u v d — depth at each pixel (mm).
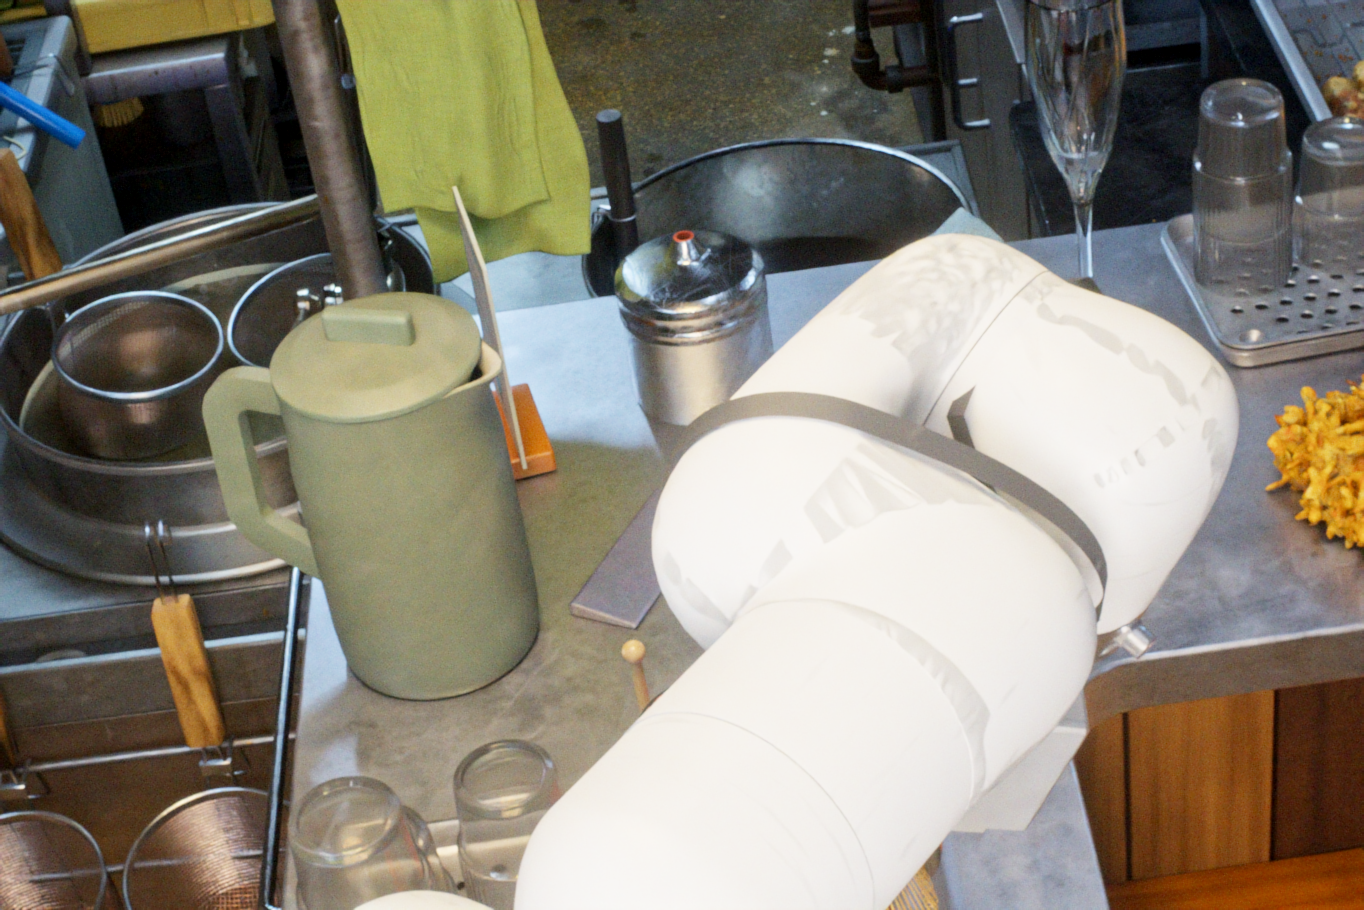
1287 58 1874
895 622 665
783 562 689
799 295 1778
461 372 1392
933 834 660
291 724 2033
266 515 1520
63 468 2090
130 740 2035
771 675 648
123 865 2053
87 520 2121
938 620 670
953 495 699
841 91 3937
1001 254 776
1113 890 1736
